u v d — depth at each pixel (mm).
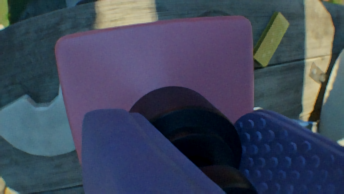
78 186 401
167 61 87
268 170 64
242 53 94
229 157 64
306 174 52
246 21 92
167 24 87
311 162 51
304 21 463
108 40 83
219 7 383
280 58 467
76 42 81
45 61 313
